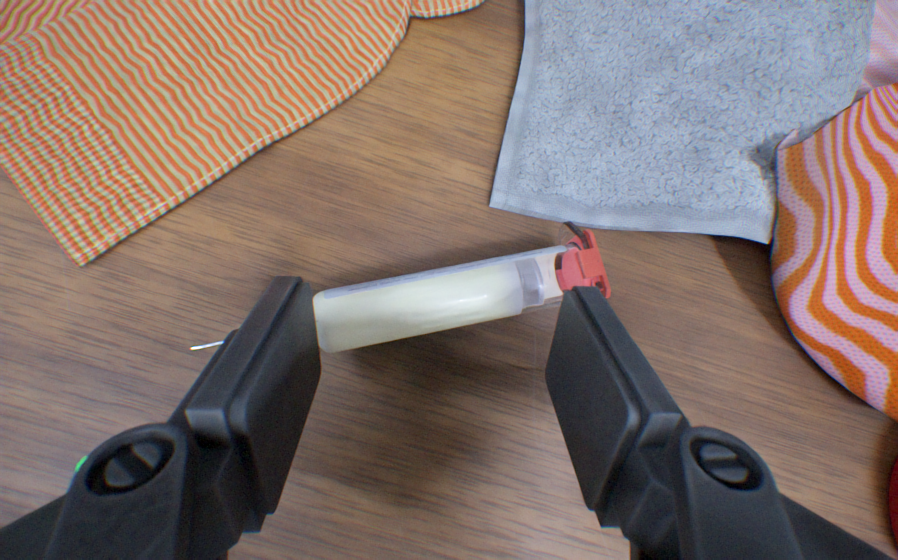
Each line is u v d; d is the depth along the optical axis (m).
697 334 0.140
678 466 0.059
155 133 0.133
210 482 0.056
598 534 0.120
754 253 0.152
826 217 0.123
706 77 0.124
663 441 0.065
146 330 0.120
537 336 0.133
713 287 0.146
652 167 0.134
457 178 0.145
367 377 0.124
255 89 0.142
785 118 0.118
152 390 0.116
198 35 0.144
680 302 0.143
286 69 0.145
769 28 0.117
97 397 0.114
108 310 0.120
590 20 0.149
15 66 0.132
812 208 0.117
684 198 0.126
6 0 0.140
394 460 0.118
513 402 0.127
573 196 0.143
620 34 0.143
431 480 0.118
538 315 0.135
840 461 0.135
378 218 0.138
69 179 0.126
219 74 0.142
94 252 0.122
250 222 0.132
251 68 0.144
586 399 0.081
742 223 0.120
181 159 0.132
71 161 0.128
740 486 0.057
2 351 0.114
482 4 0.168
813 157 0.112
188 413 0.056
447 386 0.126
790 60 0.115
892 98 0.149
